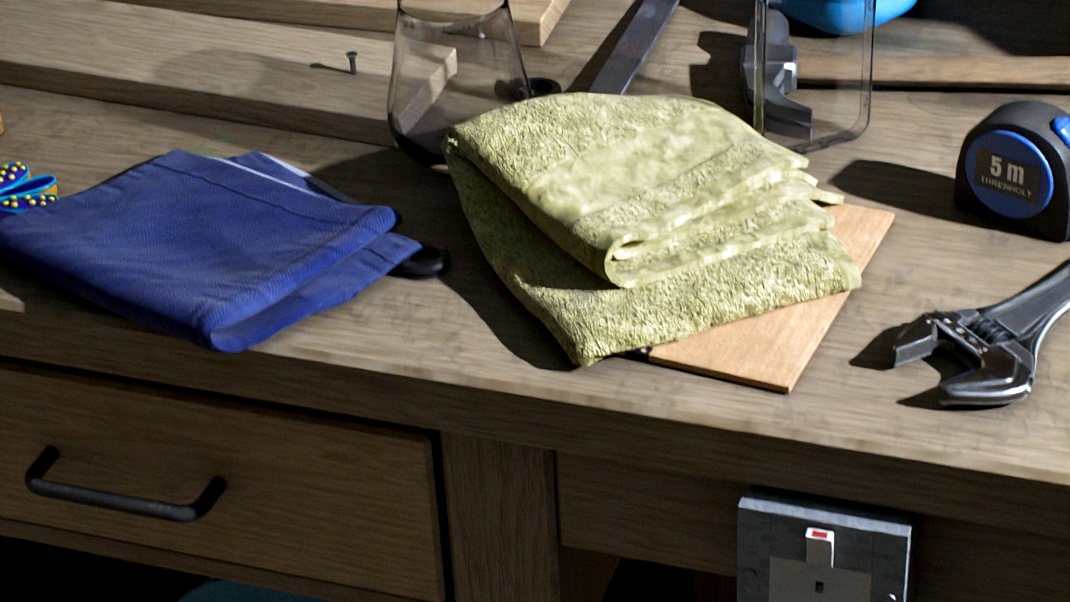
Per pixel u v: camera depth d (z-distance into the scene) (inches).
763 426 41.48
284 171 49.76
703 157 47.10
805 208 46.11
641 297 43.72
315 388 44.68
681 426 42.01
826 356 43.22
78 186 50.33
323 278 45.91
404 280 46.30
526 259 45.30
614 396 42.45
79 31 55.37
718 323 43.73
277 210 48.13
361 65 53.03
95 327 45.81
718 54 54.26
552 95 48.15
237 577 50.60
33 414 49.40
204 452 48.24
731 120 48.72
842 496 41.66
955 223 47.12
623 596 77.67
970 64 51.48
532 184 45.31
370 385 44.12
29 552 75.08
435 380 43.46
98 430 48.98
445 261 46.35
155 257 46.61
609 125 47.43
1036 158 45.34
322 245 46.46
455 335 44.48
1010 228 46.84
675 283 44.05
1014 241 46.40
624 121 47.80
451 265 46.71
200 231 47.59
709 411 41.89
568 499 45.60
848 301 44.81
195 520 49.61
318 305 45.02
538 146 46.21
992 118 46.04
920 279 45.36
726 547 44.89
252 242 47.11
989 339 42.66
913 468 40.71
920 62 51.65
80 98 53.98
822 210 46.21
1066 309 43.63
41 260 46.32
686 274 44.31
